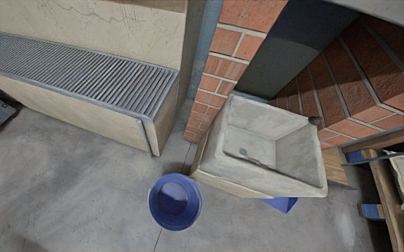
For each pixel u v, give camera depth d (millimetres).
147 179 763
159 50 465
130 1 357
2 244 602
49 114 900
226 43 304
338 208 706
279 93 718
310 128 425
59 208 683
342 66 395
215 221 673
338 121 362
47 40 603
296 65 586
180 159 822
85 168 784
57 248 605
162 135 645
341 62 402
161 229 659
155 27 399
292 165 448
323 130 407
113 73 510
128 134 640
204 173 551
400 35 258
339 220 678
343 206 711
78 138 875
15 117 947
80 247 611
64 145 849
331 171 769
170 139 885
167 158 823
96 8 405
